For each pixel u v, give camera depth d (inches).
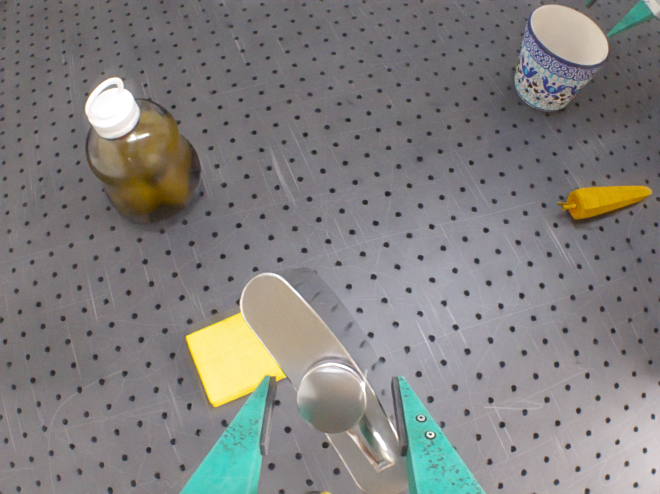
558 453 15.23
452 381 16.37
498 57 22.04
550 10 18.66
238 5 23.52
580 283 17.65
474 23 22.95
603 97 21.23
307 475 15.22
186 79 21.59
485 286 17.68
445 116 20.62
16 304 17.47
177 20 23.21
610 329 16.91
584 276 17.76
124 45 22.65
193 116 20.74
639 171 19.62
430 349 16.82
